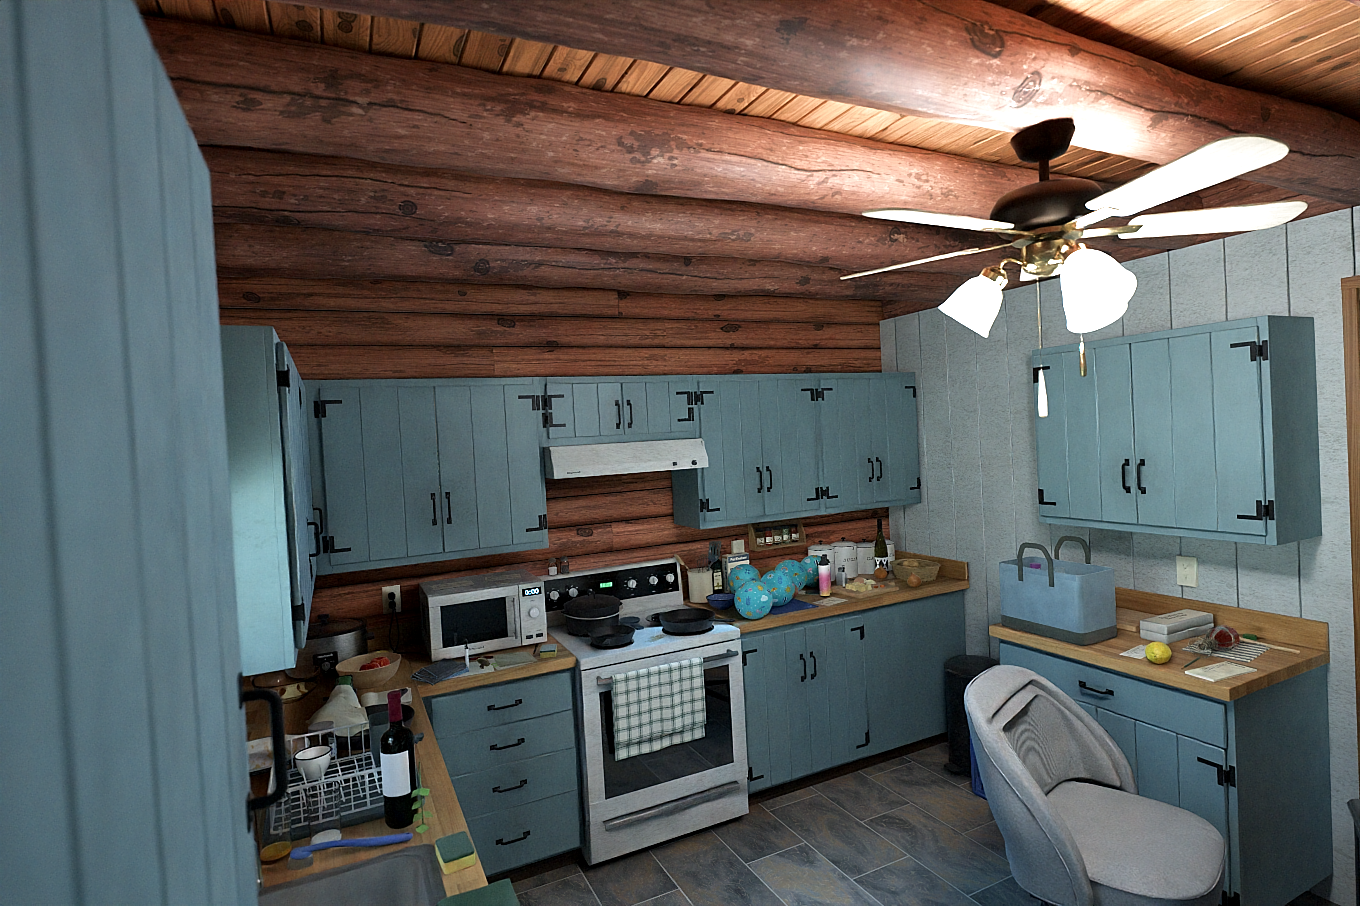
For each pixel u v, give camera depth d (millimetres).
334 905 1483
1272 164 1970
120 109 354
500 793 2813
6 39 225
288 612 1605
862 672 3619
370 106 1467
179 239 483
